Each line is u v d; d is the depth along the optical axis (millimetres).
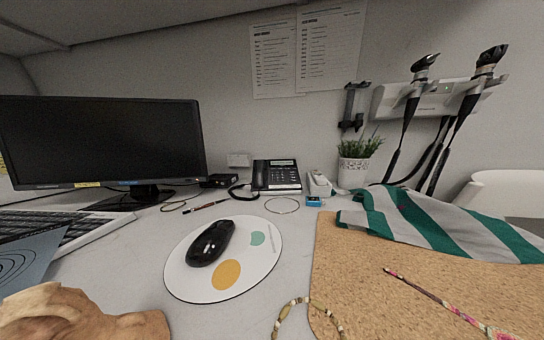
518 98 416
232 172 688
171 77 558
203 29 477
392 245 229
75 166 365
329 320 134
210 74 530
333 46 436
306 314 141
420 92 367
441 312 139
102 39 544
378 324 130
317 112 520
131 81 591
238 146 628
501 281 168
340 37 425
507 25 365
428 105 413
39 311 68
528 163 475
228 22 459
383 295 155
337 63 451
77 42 547
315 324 131
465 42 389
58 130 349
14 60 629
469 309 141
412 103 379
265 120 563
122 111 362
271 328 131
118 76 592
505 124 445
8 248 214
